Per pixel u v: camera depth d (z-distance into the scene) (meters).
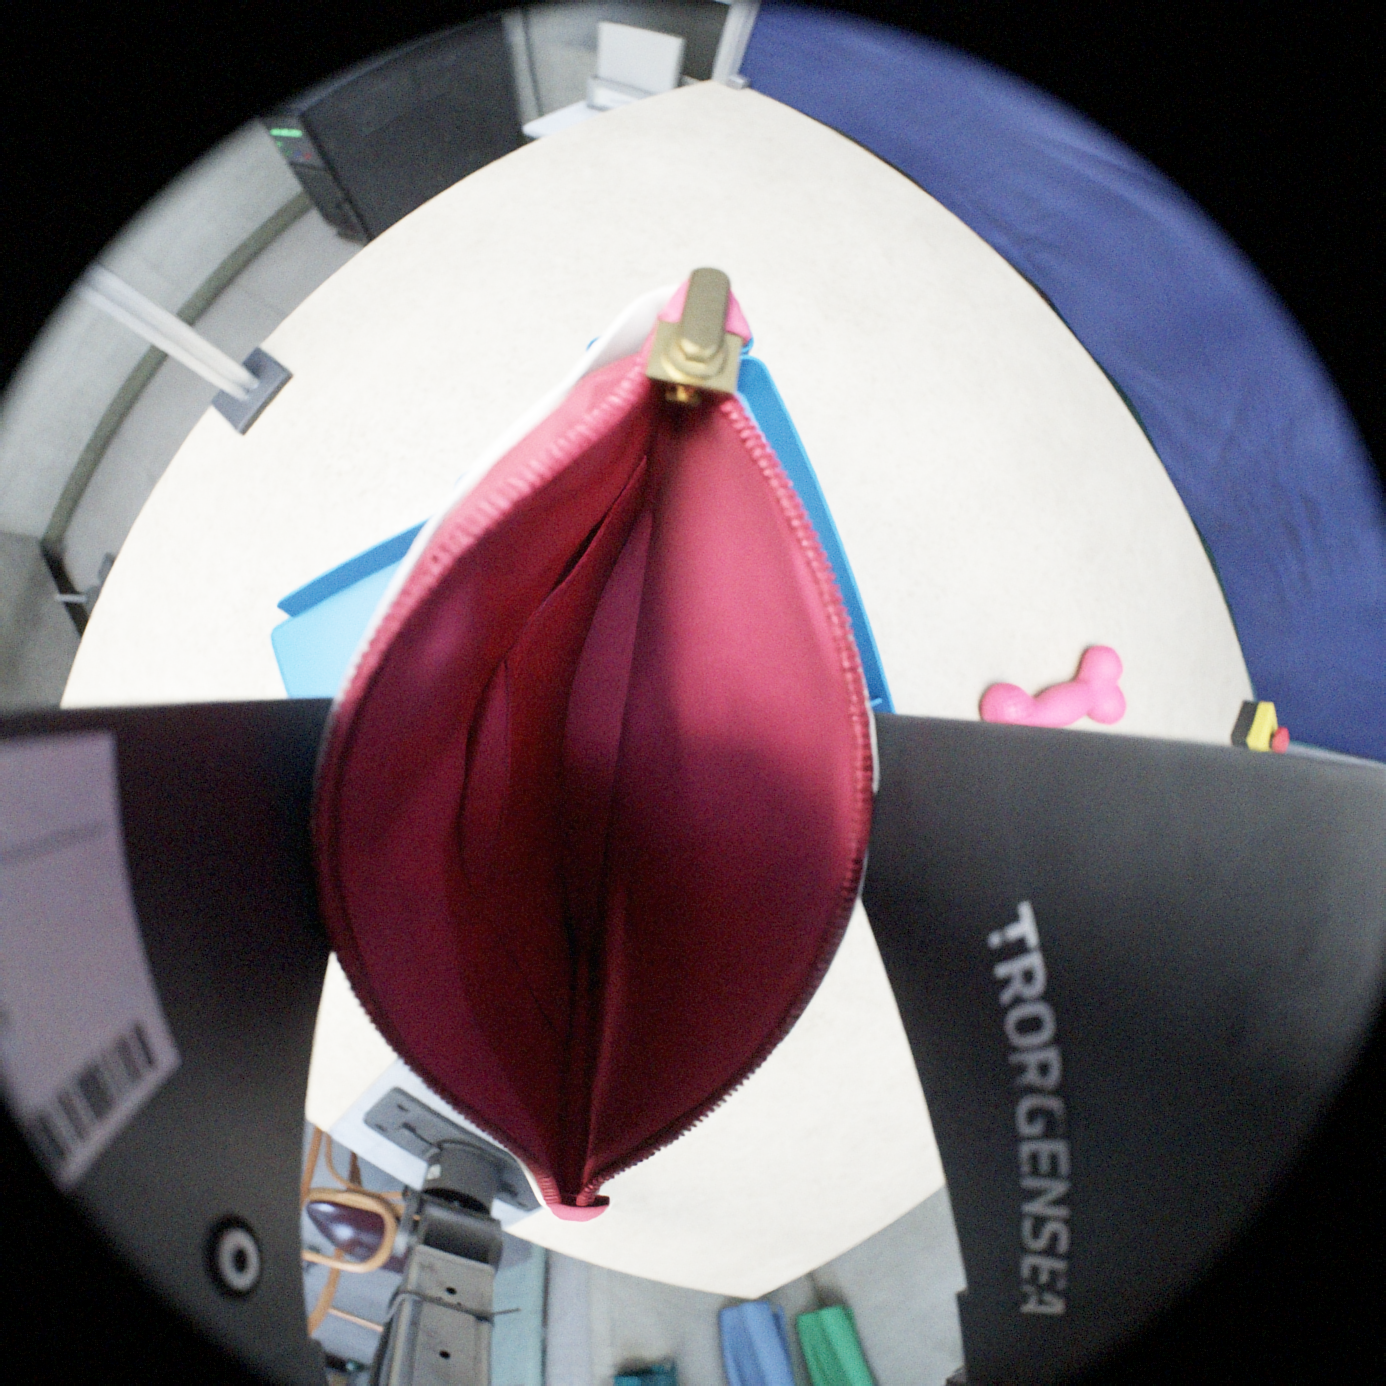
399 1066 0.340
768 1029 0.063
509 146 0.692
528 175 0.243
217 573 0.276
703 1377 0.684
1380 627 0.146
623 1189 0.395
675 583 0.103
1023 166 0.167
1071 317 0.298
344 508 0.284
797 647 0.066
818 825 0.067
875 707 0.239
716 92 0.229
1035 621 0.348
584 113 0.450
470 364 0.277
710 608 0.089
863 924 0.369
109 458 0.785
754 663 0.078
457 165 0.662
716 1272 0.444
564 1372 0.583
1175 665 0.376
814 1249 0.455
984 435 0.320
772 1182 0.413
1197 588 0.368
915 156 0.237
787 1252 0.449
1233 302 0.118
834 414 0.308
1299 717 0.340
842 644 0.053
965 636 0.343
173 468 0.252
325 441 0.273
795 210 0.273
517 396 0.286
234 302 0.770
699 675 0.097
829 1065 0.390
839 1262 1.303
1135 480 0.341
